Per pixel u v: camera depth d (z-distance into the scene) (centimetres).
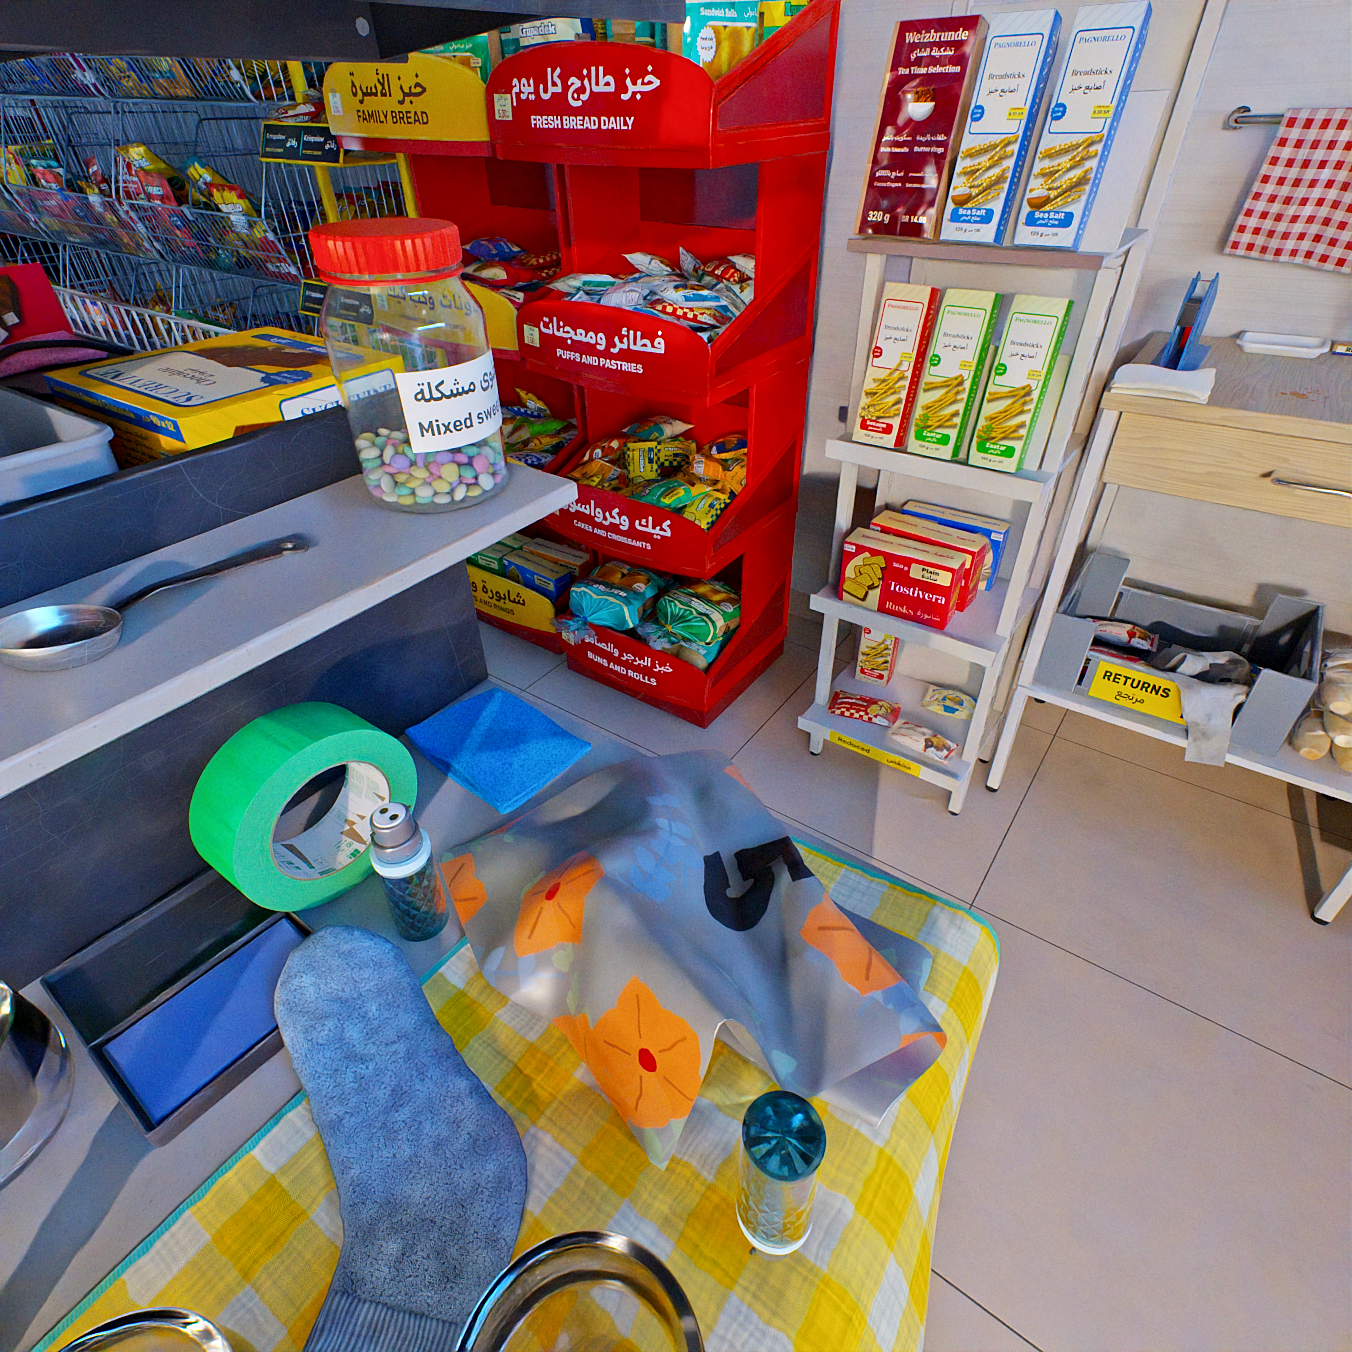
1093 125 97.2
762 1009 41.8
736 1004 36.3
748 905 46.5
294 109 183.5
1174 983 138.8
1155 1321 102.3
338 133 166.9
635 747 189.9
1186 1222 110.7
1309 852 161.8
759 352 153.6
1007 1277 105.7
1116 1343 100.6
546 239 198.6
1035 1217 111.0
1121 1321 102.3
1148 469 126.9
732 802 52.8
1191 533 165.5
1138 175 100.5
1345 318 136.8
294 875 47.4
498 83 135.8
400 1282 33.7
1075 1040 130.8
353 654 56.7
